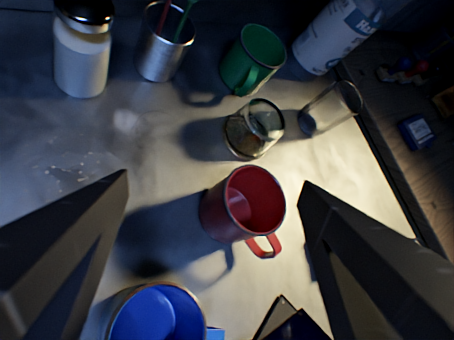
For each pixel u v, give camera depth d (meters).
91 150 0.352
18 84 0.341
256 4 0.535
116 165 0.360
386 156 0.669
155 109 0.414
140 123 0.395
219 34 0.534
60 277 0.052
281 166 0.485
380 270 0.055
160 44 0.362
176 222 0.368
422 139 0.708
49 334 0.056
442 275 0.051
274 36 0.473
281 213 0.351
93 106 0.374
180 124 0.424
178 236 0.363
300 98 0.575
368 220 0.067
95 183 0.072
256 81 0.467
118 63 0.414
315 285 0.430
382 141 0.669
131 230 0.340
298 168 0.502
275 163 0.482
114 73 0.405
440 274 0.051
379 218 0.553
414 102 0.803
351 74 0.700
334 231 0.070
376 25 0.471
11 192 0.300
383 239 0.060
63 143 0.340
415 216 0.645
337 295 0.068
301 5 0.590
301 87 0.589
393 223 0.568
